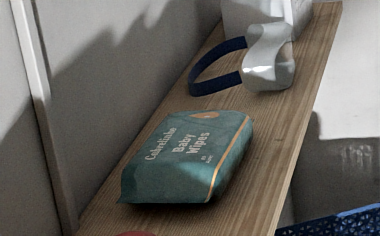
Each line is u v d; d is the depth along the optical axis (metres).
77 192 0.993
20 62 0.875
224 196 0.996
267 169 1.048
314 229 1.835
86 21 1.039
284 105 1.226
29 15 0.870
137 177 0.970
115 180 1.061
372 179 2.260
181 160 0.969
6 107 0.843
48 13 0.941
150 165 0.970
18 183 0.860
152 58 1.265
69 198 0.940
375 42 2.125
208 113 1.086
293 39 1.481
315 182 2.282
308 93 1.259
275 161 1.066
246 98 1.265
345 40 2.132
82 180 1.007
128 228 0.950
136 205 0.997
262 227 0.924
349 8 2.102
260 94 1.274
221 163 0.977
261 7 1.472
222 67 1.397
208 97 1.283
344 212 1.846
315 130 2.229
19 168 0.863
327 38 1.480
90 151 1.033
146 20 1.248
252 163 1.067
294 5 1.480
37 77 0.884
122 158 1.117
